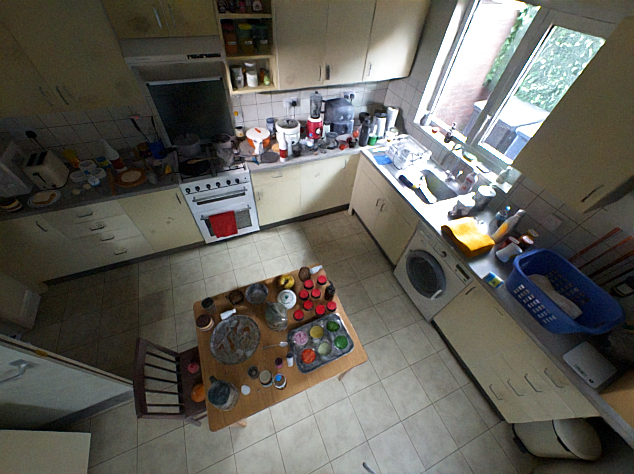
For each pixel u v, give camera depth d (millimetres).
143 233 2327
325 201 2976
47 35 1424
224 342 1475
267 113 2523
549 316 1404
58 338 2144
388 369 2133
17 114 1612
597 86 1157
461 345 2033
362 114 2898
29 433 1306
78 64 1551
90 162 2144
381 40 2128
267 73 2042
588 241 1587
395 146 2518
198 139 2238
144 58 1556
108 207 2020
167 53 1589
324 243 2944
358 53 2132
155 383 1977
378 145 2627
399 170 2377
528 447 1806
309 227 3087
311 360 1404
